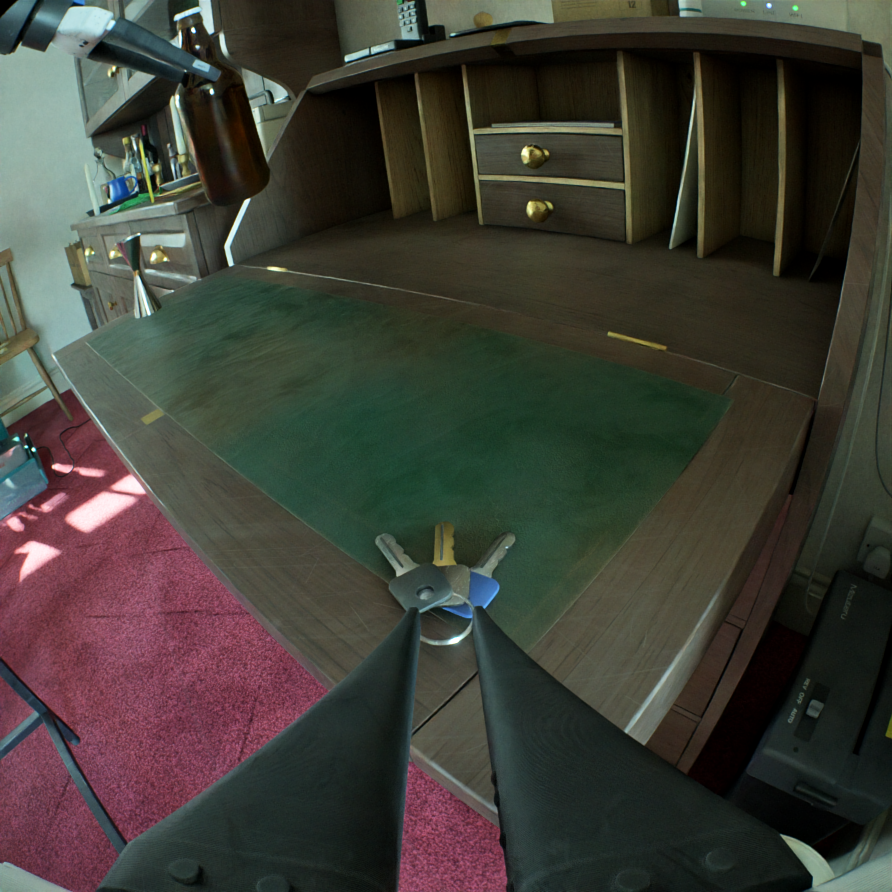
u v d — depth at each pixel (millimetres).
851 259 296
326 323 507
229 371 449
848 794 398
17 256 2014
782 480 279
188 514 296
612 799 71
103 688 1006
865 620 561
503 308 487
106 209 1525
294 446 339
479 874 689
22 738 757
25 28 251
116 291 1560
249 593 243
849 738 443
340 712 102
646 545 242
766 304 459
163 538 1424
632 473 283
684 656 202
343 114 830
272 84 1150
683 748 630
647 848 58
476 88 666
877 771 399
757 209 634
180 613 1193
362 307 530
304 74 943
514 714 103
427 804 802
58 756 844
